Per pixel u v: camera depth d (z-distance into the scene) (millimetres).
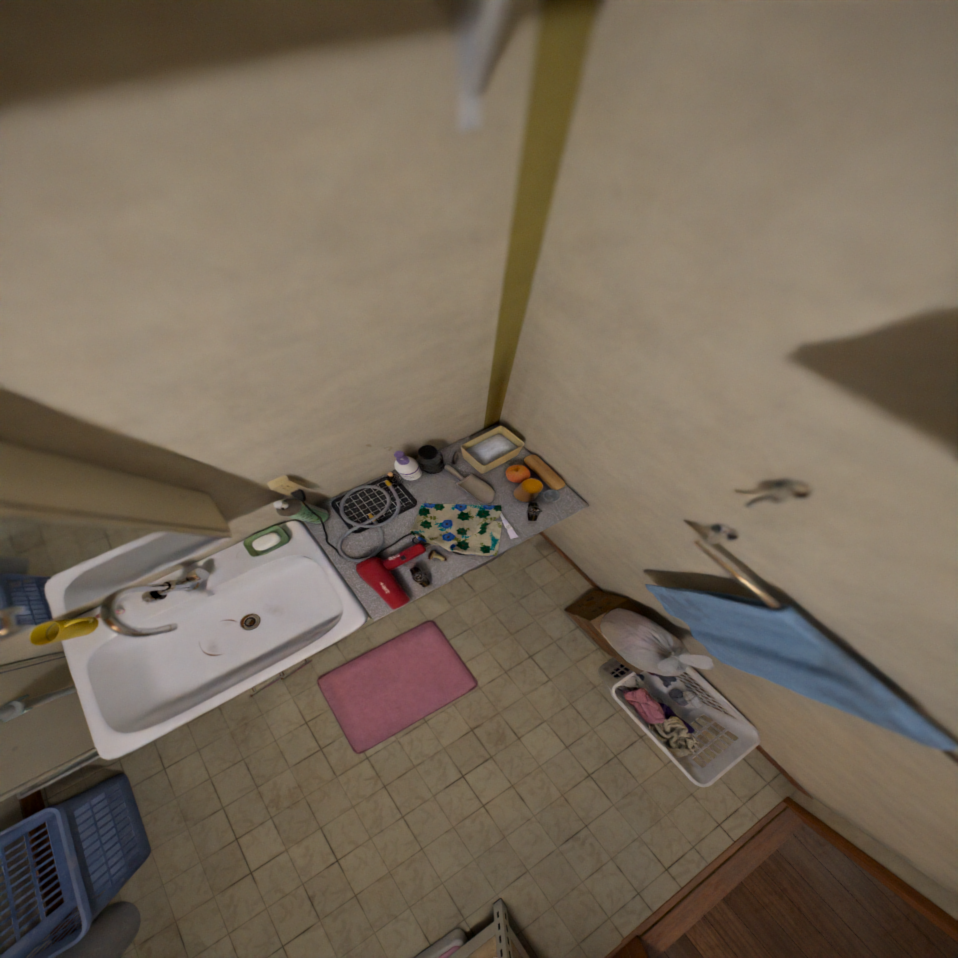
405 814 1258
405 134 288
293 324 403
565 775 1305
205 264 304
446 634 1521
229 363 410
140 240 268
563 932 1128
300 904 1159
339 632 844
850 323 286
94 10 177
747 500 508
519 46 272
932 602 395
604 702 1407
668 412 510
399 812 1261
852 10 195
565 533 1381
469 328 575
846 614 510
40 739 888
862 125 218
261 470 667
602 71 299
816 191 251
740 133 261
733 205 292
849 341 294
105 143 217
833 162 236
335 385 541
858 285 267
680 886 1174
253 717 1390
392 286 422
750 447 442
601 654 1484
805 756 1018
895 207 229
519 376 789
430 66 257
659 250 364
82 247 256
